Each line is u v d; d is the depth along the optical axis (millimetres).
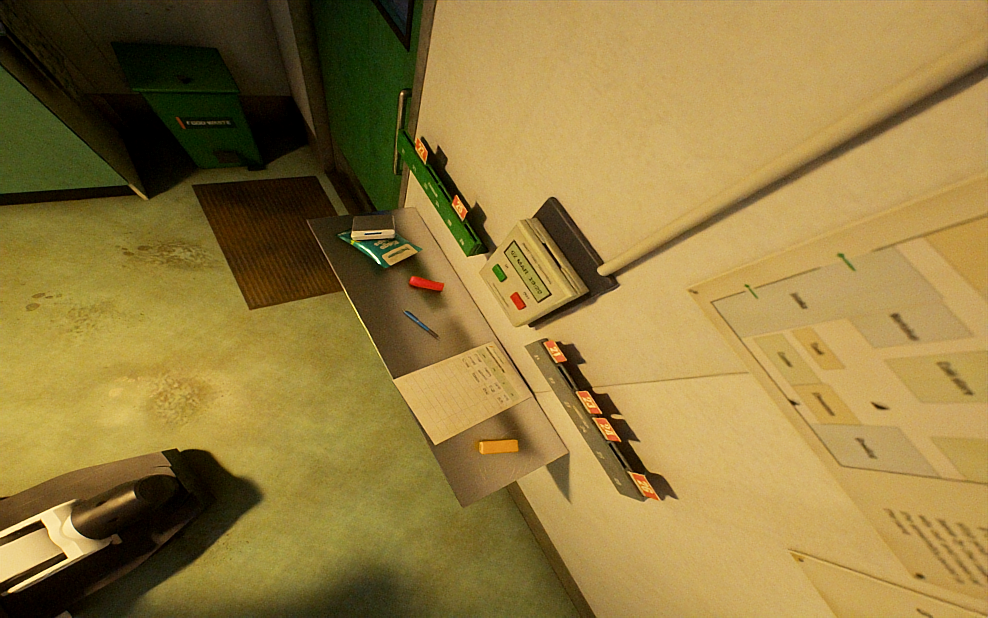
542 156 495
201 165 1757
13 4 1091
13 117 1114
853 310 275
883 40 212
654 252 410
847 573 375
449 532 1463
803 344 315
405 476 1498
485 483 765
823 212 269
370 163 1394
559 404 788
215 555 1221
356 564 1328
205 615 1155
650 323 462
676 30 297
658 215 385
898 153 226
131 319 1429
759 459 413
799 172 271
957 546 285
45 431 1218
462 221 696
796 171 272
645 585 822
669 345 451
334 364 1595
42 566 886
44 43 1166
